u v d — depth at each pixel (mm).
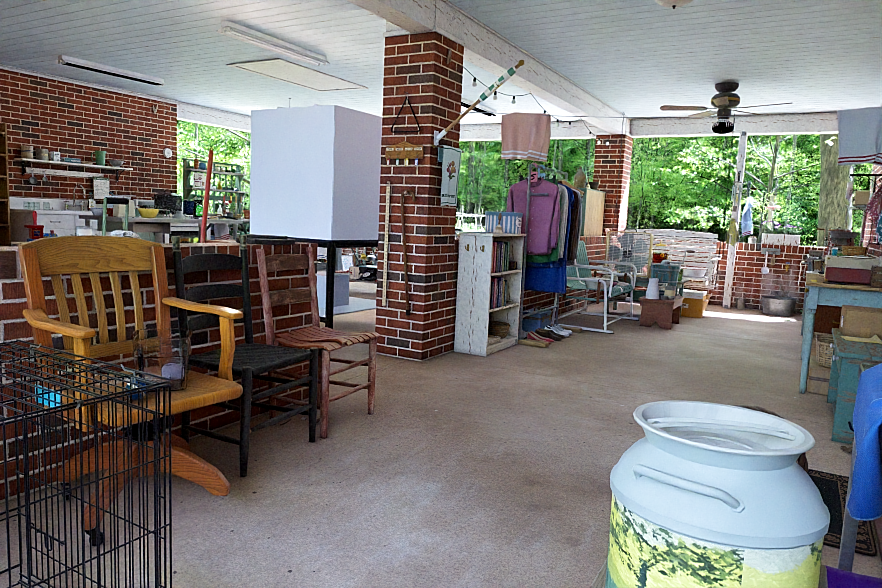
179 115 9357
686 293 7506
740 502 699
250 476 2515
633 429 3304
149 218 6375
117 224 6484
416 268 4565
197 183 9478
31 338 2241
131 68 7173
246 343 2967
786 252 8216
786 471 735
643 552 755
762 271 8346
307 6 4696
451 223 4794
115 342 2336
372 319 6327
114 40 5952
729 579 699
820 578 1126
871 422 1139
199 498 2307
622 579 789
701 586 709
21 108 7489
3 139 7097
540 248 5398
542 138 4504
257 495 2352
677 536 720
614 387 4133
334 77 7091
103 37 5861
